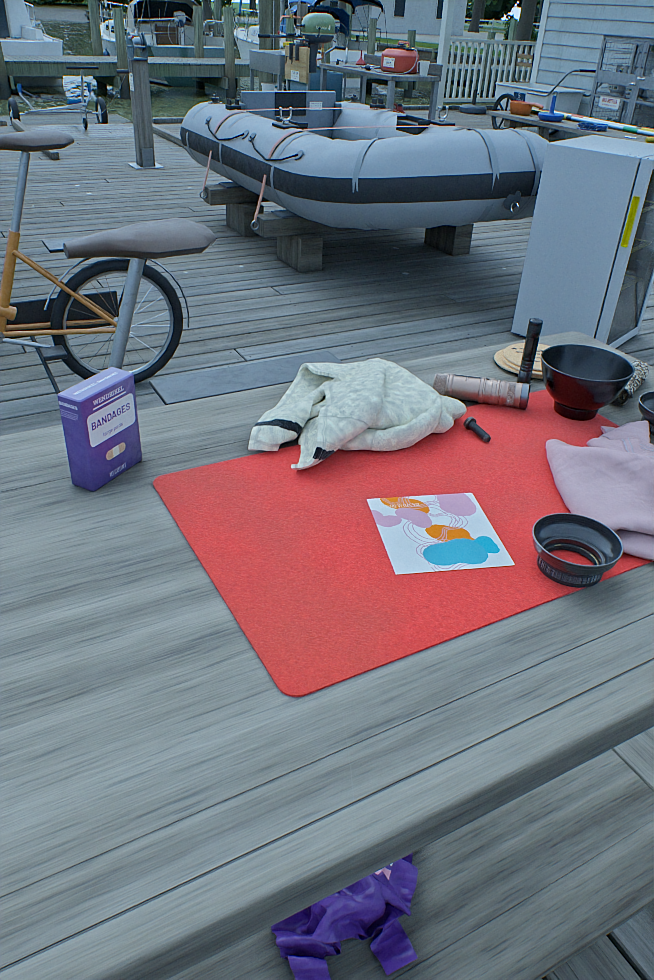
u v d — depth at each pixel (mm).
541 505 774
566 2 9129
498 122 10824
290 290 3978
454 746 517
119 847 443
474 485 800
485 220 3585
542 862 1098
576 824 1152
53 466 795
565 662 589
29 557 666
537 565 687
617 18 8568
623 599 657
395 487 789
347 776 492
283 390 978
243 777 488
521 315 3501
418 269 4417
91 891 420
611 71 8153
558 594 655
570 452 809
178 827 456
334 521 732
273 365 1759
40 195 5557
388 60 6975
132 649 578
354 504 758
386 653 585
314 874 438
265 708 537
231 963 961
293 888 433
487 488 796
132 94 6353
